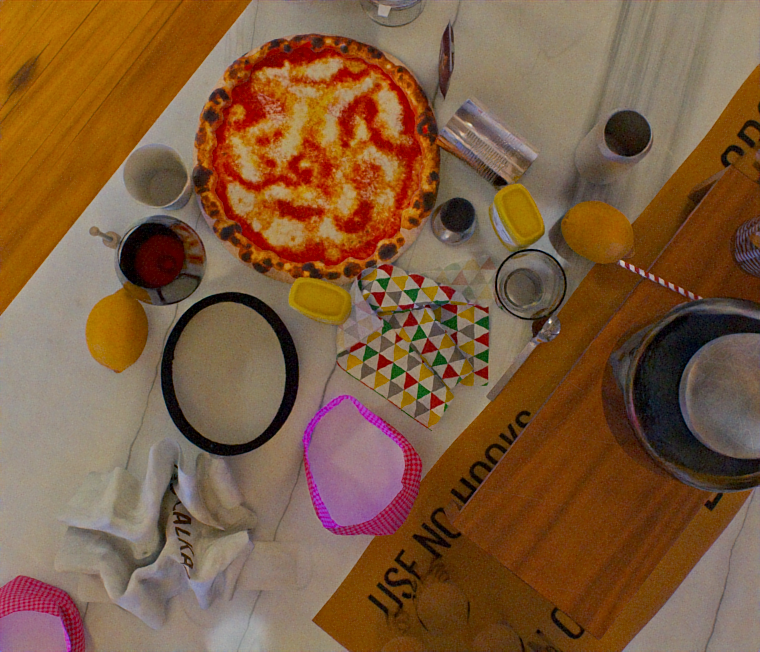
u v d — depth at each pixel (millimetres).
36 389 1502
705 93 1519
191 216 1511
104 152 2596
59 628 1490
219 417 1501
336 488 1498
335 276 1489
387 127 1509
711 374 1086
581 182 1514
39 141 2597
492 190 1513
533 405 1500
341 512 1496
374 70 1512
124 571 1453
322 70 1510
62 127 2598
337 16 1521
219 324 1505
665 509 1341
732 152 1514
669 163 1515
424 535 1494
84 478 1497
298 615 1491
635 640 1491
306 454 1470
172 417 1447
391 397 1501
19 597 1431
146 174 1481
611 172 1416
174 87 2602
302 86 1509
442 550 1494
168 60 2605
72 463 1498
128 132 2598
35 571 1493
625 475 1343
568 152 1515
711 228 1354
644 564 1339
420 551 1493
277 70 1510
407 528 1494
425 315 1495
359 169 1507
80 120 2599
